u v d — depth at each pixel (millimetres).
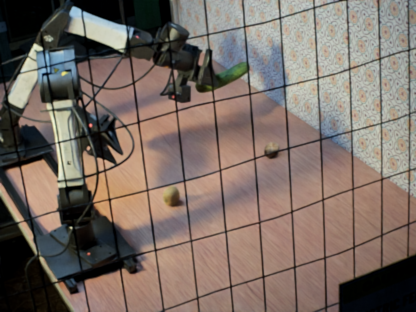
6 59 4663
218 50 3142
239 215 2285
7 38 4652
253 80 2958
